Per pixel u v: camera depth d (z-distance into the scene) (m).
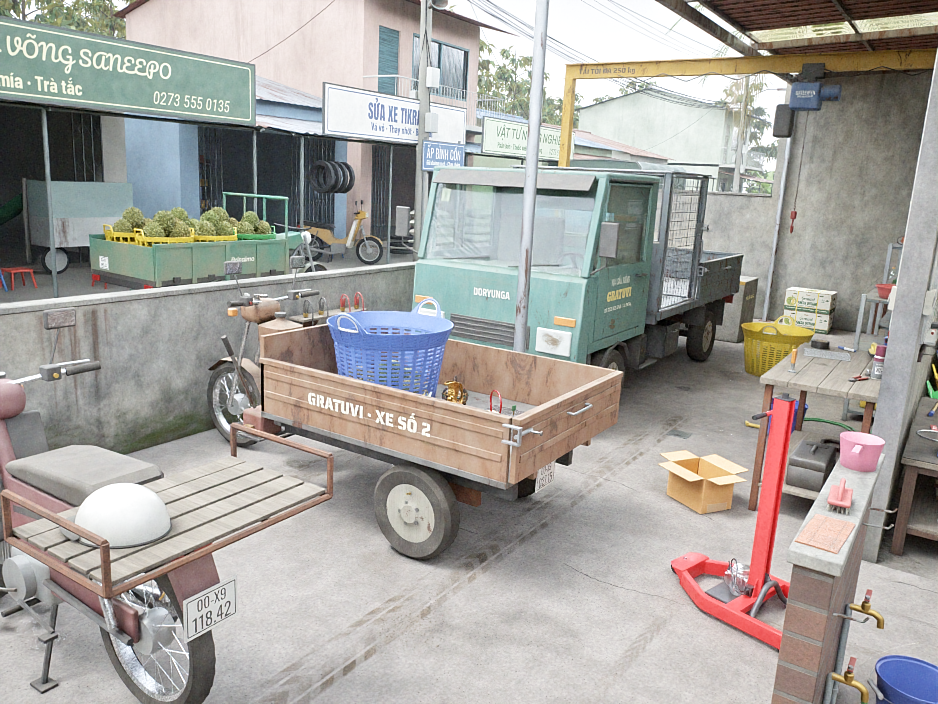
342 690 2.804
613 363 6.221
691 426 6.136
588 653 3.099
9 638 3.010
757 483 4.526
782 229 11.128
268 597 3.388
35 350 4.359
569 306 5.525
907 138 10.102
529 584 3.607
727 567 3.711
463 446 3.433
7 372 4.250
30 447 3.042
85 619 3.159
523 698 2.810
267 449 5.171
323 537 3.969
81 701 2.680
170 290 5.028
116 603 2.544
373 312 4.626
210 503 2.415
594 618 3.351
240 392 5.678
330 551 3.826
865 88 10.278
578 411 3.671
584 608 3.427
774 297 11.335
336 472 4.835
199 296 5.235
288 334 4.208
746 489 4.892
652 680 2.950
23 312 4.263
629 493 4.735
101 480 2.466
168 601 2.507
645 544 4.070
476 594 3.497
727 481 4.407
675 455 4.791
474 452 3.404
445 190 6.197
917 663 2.748
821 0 6.901
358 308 6.405
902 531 4.061
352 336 4.030
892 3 6.965
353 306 6.518
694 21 6.787
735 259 8.597
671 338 7.256
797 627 2.009
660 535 4.184
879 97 10.205
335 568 3.664
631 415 6.351
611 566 3.816
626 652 3.119
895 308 3.751
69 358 4.535
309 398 3.934
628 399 6.823
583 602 3.475
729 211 11.500
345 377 3.791
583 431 3.874
